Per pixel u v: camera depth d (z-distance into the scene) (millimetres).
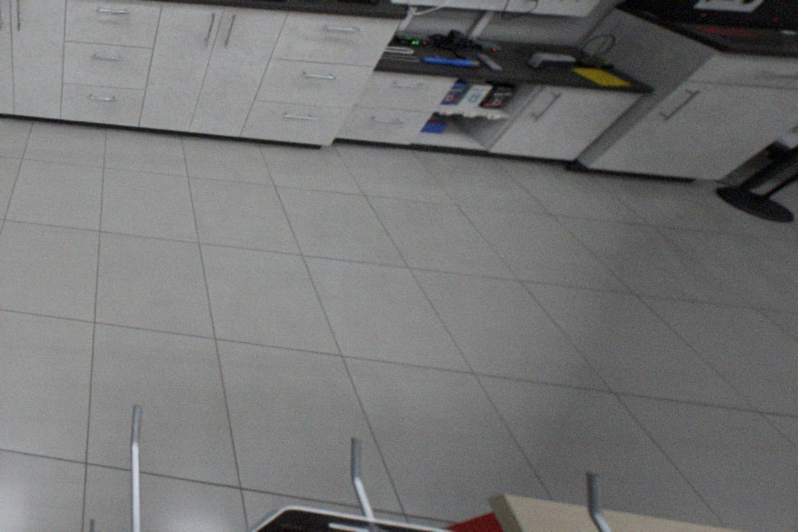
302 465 1282
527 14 2348
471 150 2476
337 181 2286
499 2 2260
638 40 2158
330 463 1288
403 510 1207
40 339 1557
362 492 180
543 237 2023
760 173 2289
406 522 1186
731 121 2063
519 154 2382
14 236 1923
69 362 1496
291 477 1258
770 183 2390
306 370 1502
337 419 1383
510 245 1978
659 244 2013
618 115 2173
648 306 1750
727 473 1302
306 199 2171
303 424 1368
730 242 2037
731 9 1992
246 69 2172
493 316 1691
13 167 2287
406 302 1727
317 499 1219
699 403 1460
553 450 1336
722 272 1897
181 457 1288
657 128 2130
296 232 1997
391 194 2221
